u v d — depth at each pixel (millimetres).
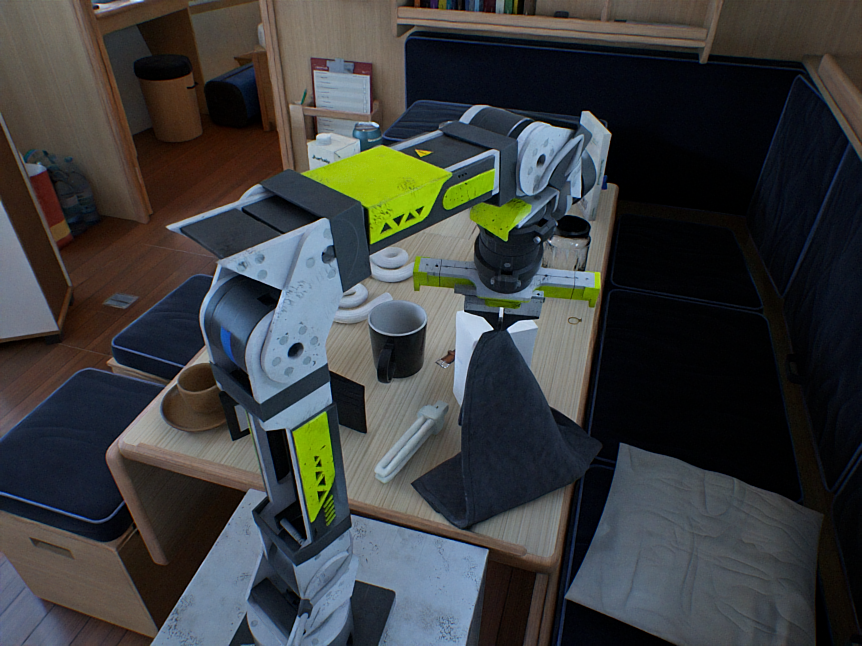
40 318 2121
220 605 661
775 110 1792
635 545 978
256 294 378
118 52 3771
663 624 913
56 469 1213
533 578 1510
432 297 1158
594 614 988
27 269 2009
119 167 2760
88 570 1256
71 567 1275
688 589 921
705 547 963
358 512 787
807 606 919
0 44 2562
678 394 1381
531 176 486
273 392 389
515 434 759
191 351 1501
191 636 635
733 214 2009
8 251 1959
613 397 1381
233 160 3488
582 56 1864
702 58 1669
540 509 789
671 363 1464
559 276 618
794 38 1743
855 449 1066
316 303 375
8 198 1956
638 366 1461
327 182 399
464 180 429
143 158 3500
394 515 770
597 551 997
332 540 511
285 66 2246
